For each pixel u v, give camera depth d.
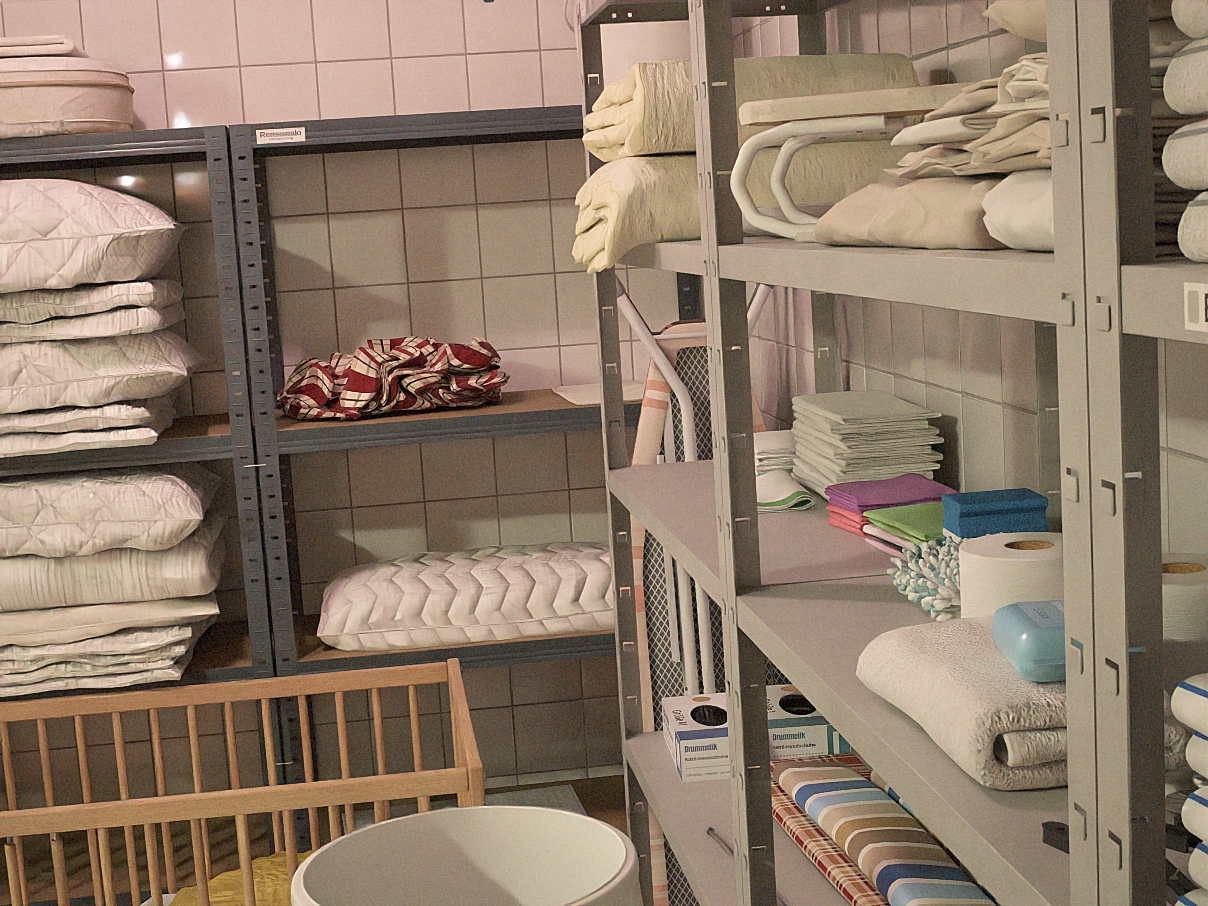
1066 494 0.912
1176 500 1.690
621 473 2.753
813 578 1.897
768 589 1.857
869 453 2.290
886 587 1.831
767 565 1.981
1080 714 0.920
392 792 2.524
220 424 3.290
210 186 3.057
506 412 3.185
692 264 1.935
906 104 1.622
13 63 2.969
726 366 1.839
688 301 3.601
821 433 2.394
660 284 3.600
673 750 2.716
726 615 1.888
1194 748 0.845
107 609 3.085
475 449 3.590
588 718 3.692
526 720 3.674
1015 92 1.070
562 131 3.523
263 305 3.094
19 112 2.973
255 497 3.133
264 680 3.116
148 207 3.066
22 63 2.972
